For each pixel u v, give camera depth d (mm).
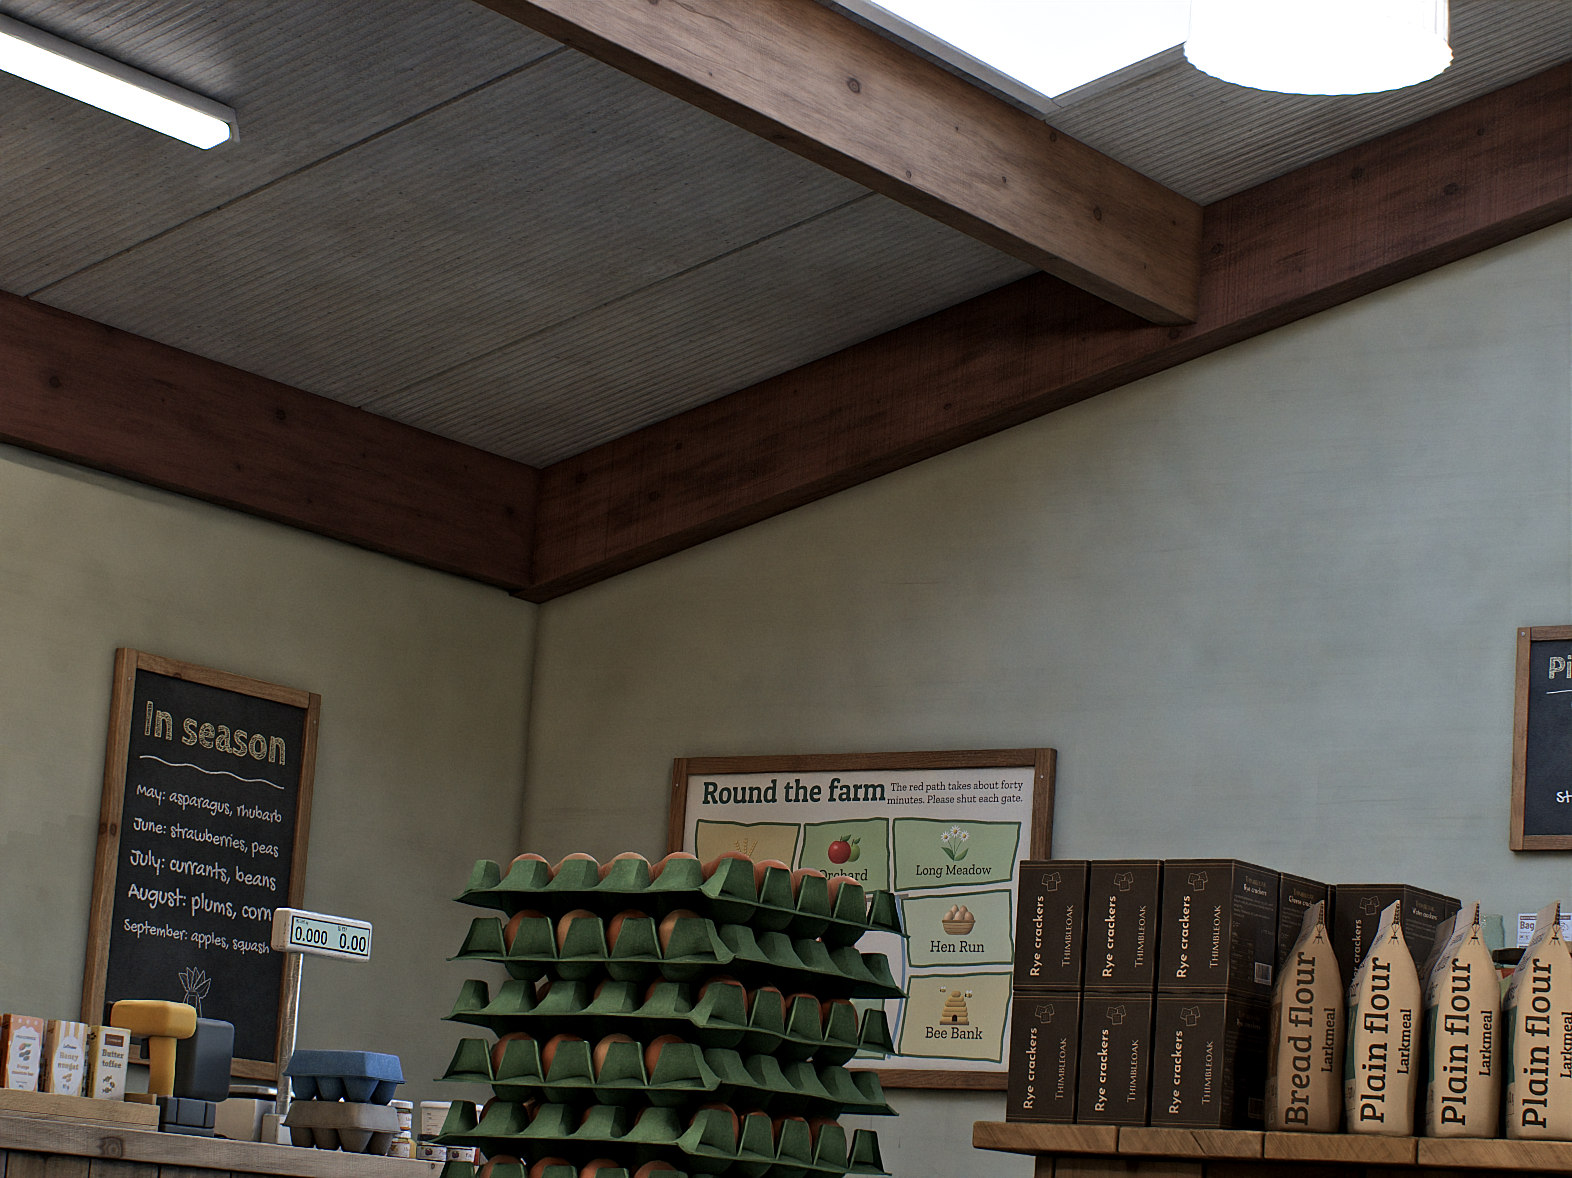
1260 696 8608
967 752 8971
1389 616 8466
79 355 8454
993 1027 8816
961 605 9089
